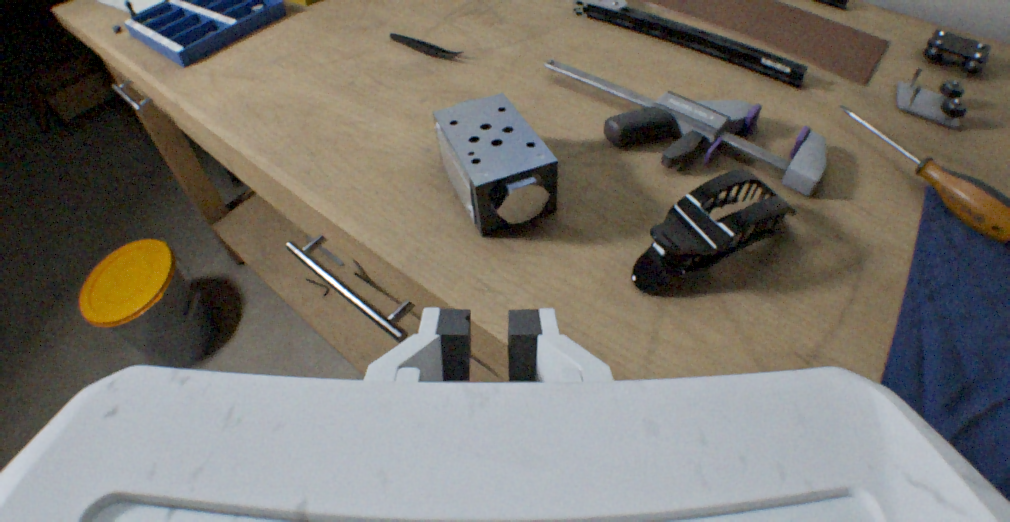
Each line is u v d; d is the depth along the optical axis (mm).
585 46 516
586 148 396
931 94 442
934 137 400
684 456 89
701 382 110
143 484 76
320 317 1108
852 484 80
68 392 1186
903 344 261
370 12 616
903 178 362
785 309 286
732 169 374
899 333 266
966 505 69
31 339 1312
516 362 147
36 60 2938
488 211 321
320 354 1267
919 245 312
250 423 93
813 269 305
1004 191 348
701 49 499
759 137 401
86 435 84
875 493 78
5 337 1320
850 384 106
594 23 556
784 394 104
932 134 403
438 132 358
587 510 79
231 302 1391
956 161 376
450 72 489
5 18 3765
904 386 243
